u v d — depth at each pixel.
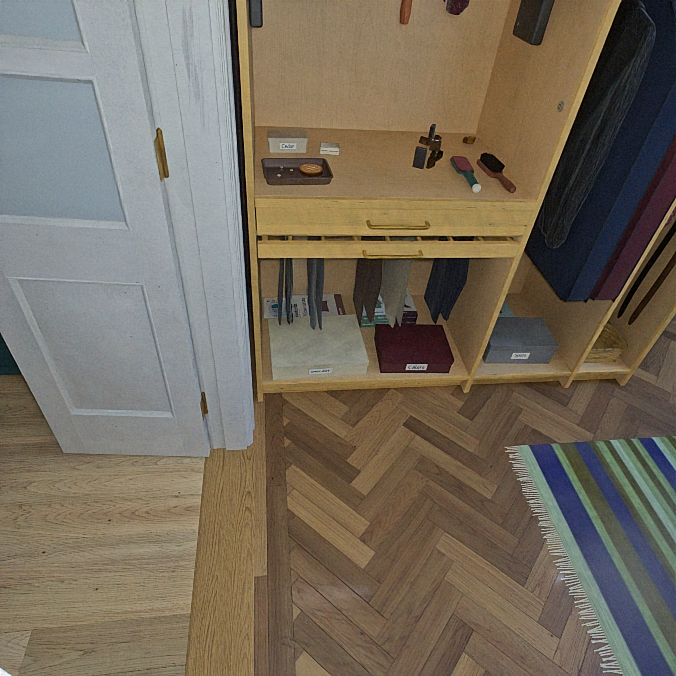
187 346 1.379
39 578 1.416
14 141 0.999
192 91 0.964
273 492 1.676
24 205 1.095
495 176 1.589
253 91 1.620
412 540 1.587
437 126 1.874
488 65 1.747
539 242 1.915
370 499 1.685
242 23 1.089
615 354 2.124
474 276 1.956
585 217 1.636
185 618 1.368
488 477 1.788
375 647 1.350
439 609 1.437
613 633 1.420
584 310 2.004
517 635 1.401
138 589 1.415
